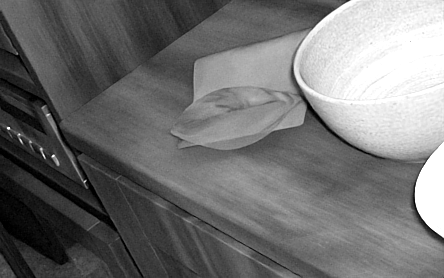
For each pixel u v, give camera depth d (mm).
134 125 840
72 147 980
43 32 918
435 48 722
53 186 1167
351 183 670
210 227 741
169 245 834
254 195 699
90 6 938
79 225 1066
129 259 1035
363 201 650
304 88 646
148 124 833
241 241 699
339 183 675
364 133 628
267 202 687
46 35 920
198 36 929
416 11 722
